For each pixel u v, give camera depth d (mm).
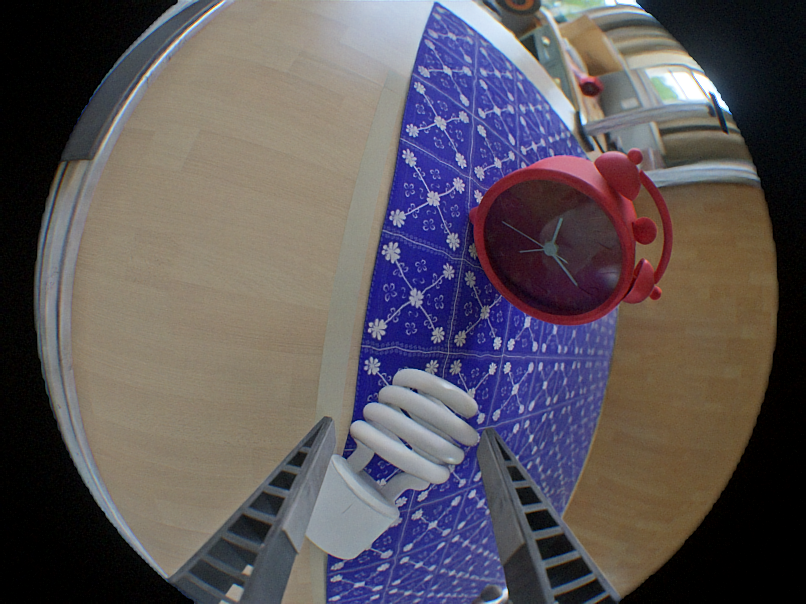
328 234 123
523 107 228
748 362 162
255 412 104
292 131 109
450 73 166
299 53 103
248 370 103
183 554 61
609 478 382
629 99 919
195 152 83
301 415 117
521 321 216
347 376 131
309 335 119
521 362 220
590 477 421
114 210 63
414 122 148
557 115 286
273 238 108
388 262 141
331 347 125
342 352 129
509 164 205
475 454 192
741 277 210
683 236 351
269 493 62
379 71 133
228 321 98
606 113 1079
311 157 115
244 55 86
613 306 111
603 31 921
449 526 182
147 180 72
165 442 77
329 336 125
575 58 848
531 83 248
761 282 142
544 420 262
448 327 167
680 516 165
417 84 148
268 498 63
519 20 1226
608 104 1057
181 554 60
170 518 67
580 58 896
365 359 135
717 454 164
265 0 79
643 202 439
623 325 461
